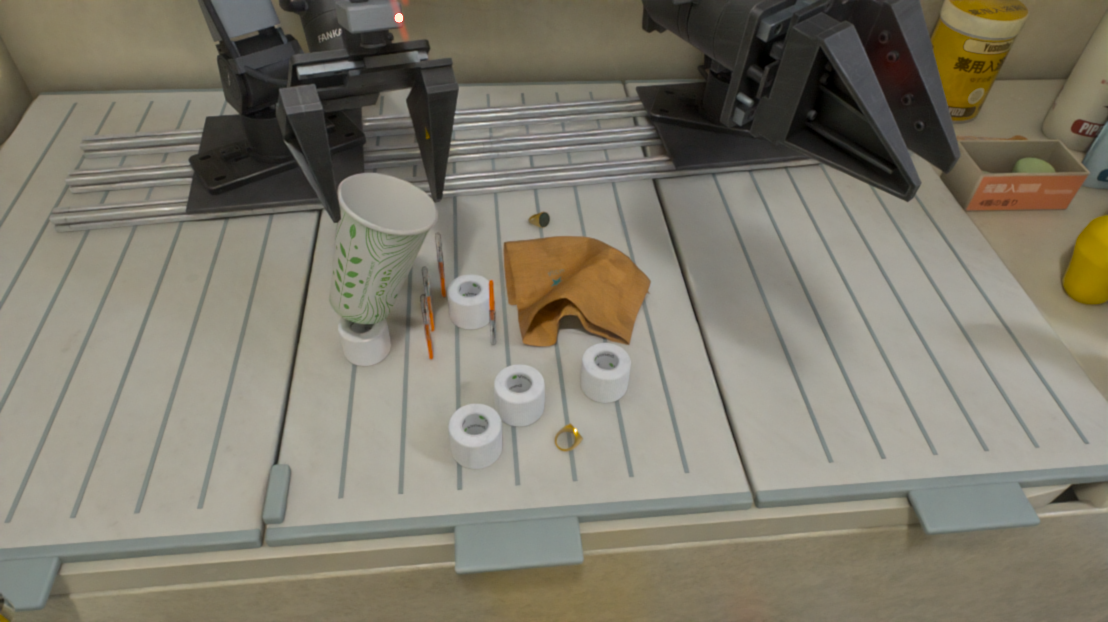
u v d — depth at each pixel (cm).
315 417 67.1
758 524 64.3
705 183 93.3
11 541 58.2
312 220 85.7
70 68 101.4
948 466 66.1
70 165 91.0
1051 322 80.9
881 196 92.8
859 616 81.9
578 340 74.6
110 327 73.5
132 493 61.3
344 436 65.9
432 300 77.6
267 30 78.8
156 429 65.6
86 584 59.6
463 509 61.5
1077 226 92.4
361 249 59.1
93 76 102.5
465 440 61.9
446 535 61.4
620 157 96.4
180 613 64.4
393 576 63.6
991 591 80.7
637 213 88.7
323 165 56.0
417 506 61.5
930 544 70.4
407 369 71.2
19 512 59.8
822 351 74.8
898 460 66.3
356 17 48.8
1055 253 88.7
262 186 85.3
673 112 97.4
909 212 90.8
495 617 71.9
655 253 84.0
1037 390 72.4
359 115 96.0
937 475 65.4
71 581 59.0
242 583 61.8
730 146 94.3
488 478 63.5
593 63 108.9
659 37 107.1
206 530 59.4
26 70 100.9
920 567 74.0
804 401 70.4
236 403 67.9
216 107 100.9
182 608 63.7
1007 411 70.5
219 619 66.0
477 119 98.5
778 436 67.6
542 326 75.6
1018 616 87.3
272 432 65.9
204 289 77.4
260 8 76.5
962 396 71.6
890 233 87.9
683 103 99.1
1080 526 71.0
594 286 73.9
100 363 70.4
